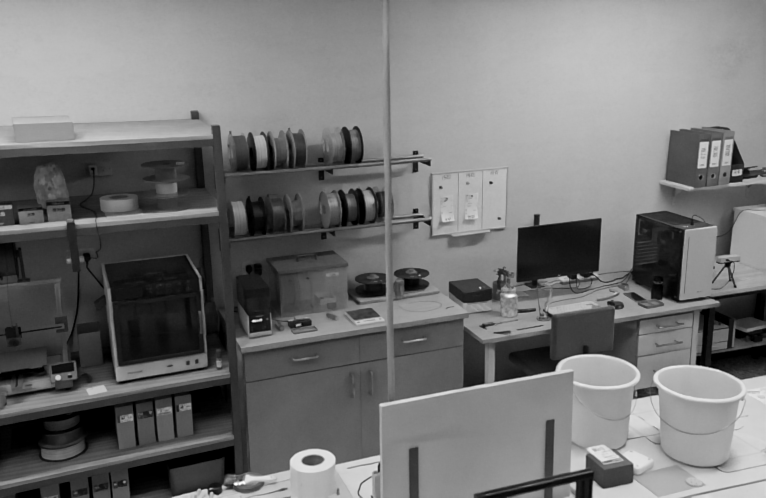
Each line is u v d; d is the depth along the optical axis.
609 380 3.330
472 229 4.964
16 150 3.430
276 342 4.037
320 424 4.262
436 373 4.439
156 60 4.106
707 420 3.008
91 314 4.298
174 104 4.184
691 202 5.512
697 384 3.241
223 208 3.779
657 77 5.173
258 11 4.219
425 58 4.598
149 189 4.243
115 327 3.820
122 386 3.890
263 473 4.214
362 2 4.396
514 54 4.787
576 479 2.198
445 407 2.663
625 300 4.902
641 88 5.153
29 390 3.831
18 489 3.778
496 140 4.884
